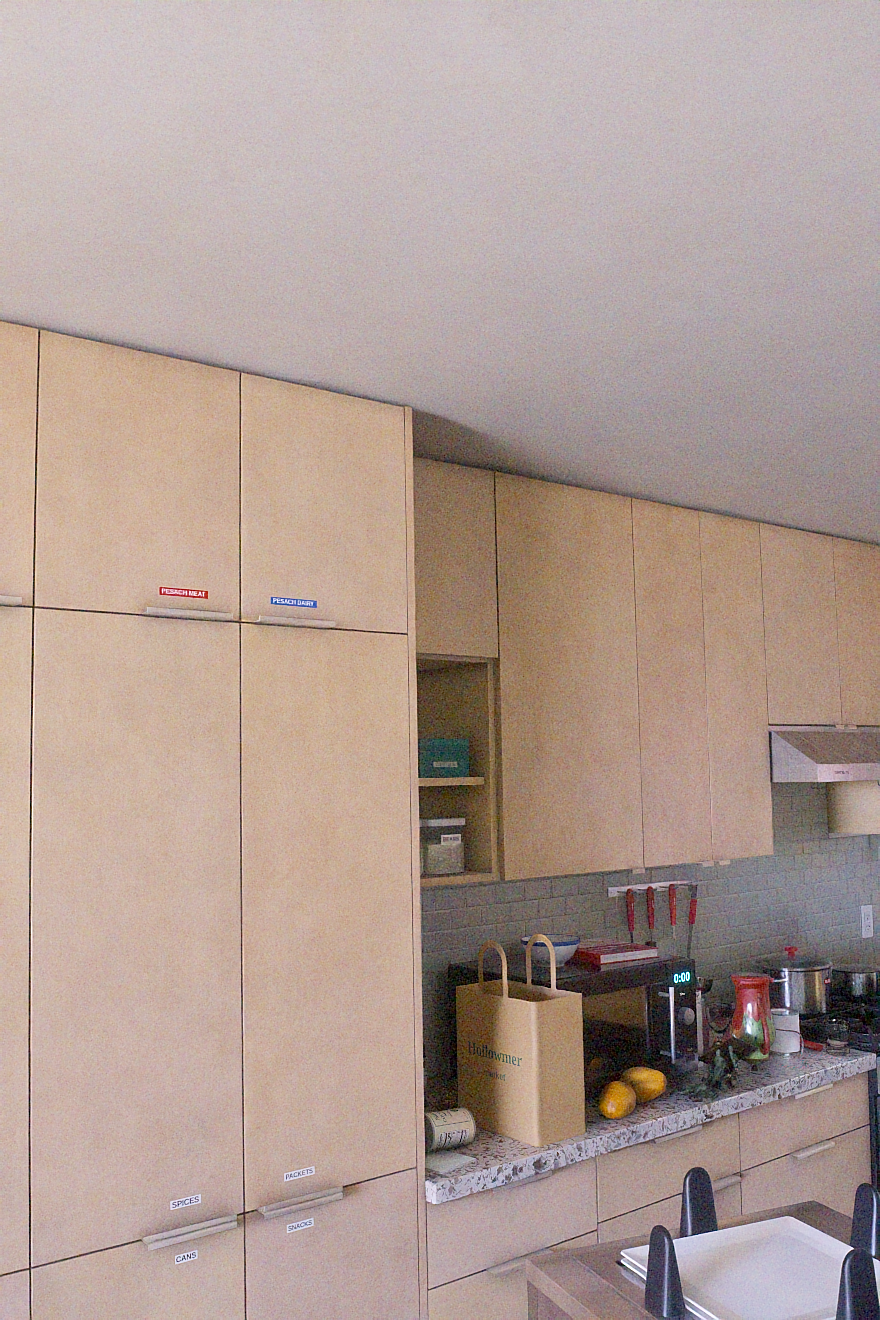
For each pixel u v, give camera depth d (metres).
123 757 1.934
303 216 1.573
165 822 1.969
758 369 2.212
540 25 1.172
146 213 1.553
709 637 3.328
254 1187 2.009
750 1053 2.968
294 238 1.638
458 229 1.621
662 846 3.132
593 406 2.424
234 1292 1.967
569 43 1.202
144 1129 1.897
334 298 1.849
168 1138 1.921
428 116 1.336
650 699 3.152
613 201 1.547
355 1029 2.164
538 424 2.544
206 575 2.057
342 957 2.160
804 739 3.488
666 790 3.161
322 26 1.167
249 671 2.093
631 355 2.129
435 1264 2.226
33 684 1.853
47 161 1.412
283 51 1.207
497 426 2.553
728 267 1.757
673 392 2.342
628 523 3.160
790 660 3.558
